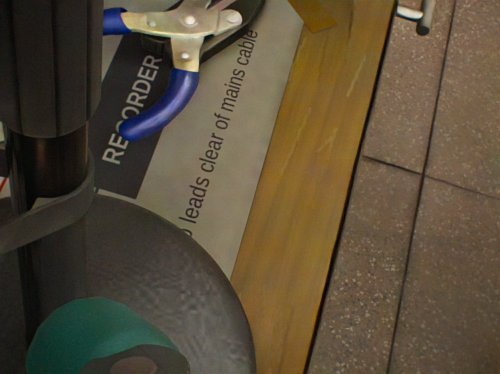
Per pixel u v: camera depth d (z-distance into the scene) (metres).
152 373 0.122
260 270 0.404
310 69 0.479
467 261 1.395
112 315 0.136
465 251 1.405
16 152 0.215
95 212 0.372
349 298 1.323
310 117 0.460
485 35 1.692
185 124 0.444
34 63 0.181
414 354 1.288
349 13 0.508
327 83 0.475
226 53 0.475
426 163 1.493
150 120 0.422
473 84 1.614
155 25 0.459
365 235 1.392
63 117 0.198
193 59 0.453
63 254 0.255
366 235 1.392
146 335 0.132
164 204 0.415
